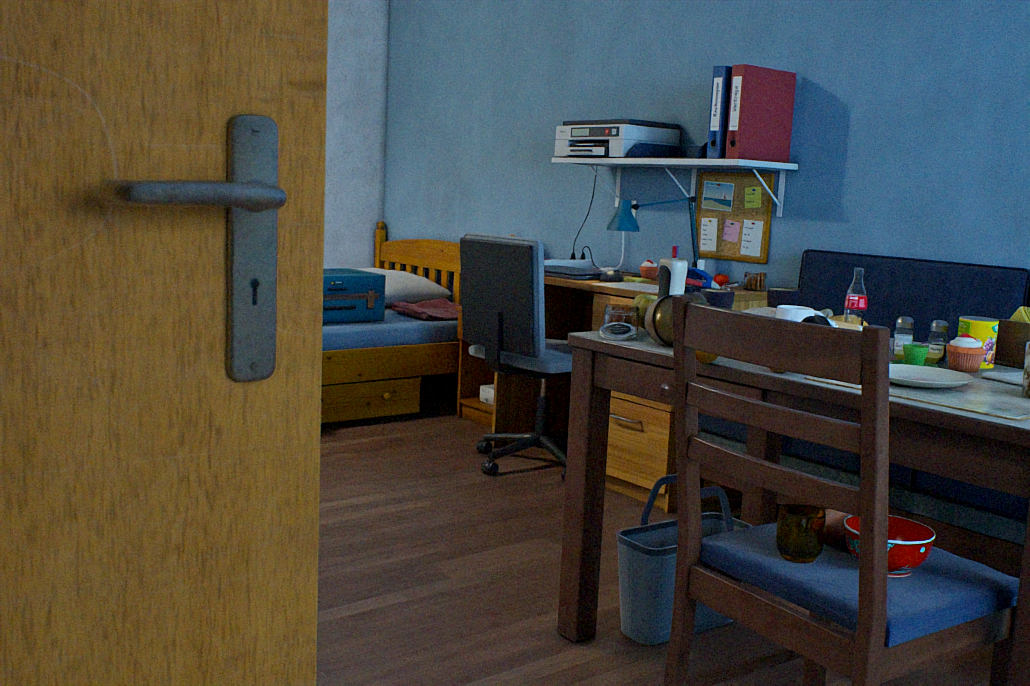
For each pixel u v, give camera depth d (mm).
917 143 3305
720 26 3904
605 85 4411
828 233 3584
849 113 3492
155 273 803
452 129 5313
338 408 4433
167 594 848
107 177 770
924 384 1805
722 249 3949
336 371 4396
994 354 2137
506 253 3652
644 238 4282
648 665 2344
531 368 3715
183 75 794
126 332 796
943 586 1645
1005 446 1605
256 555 894
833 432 1470
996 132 3104
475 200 5192
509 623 2535
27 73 726
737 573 1743
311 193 876
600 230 4487
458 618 2551
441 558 2956
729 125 3512
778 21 3697
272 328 864
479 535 3166
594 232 4518
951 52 3199
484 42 5059
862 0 3430
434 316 4754
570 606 2440
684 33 4047
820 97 3578
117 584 820
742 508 2867
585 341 2325
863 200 3470
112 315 787
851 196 3505
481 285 3786
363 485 3630
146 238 795
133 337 800
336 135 5639
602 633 2503
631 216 3818
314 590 936
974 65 3145
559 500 3562
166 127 792
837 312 3421
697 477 1778
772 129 3586
